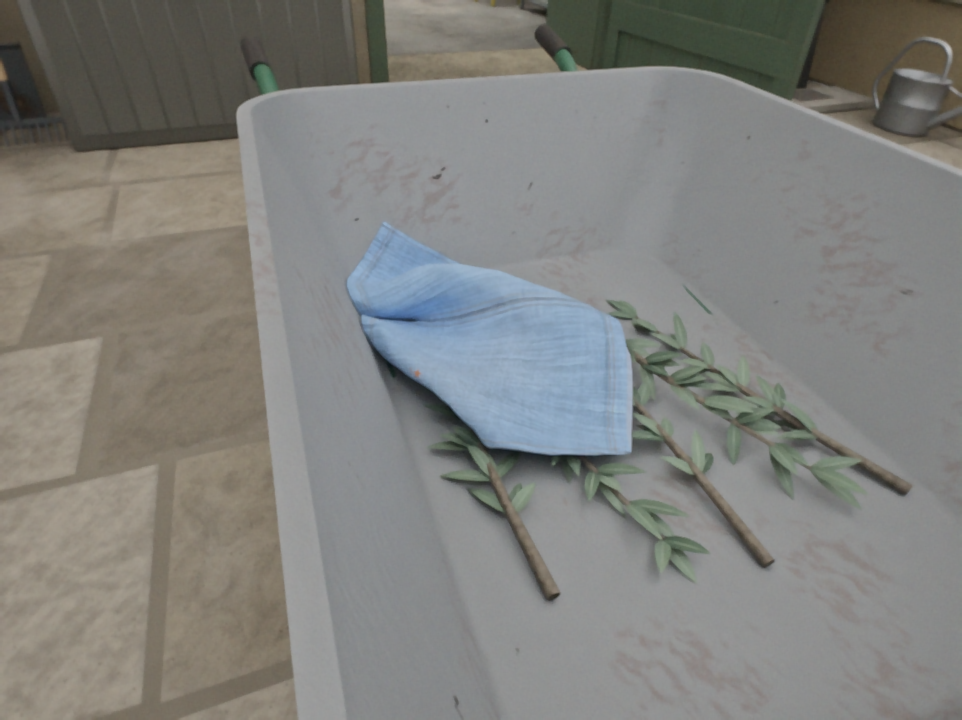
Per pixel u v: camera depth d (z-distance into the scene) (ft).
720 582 1.533
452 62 10.275
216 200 5.790
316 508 0.791
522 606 1.468
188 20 6.259
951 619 1.472
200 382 3.742
